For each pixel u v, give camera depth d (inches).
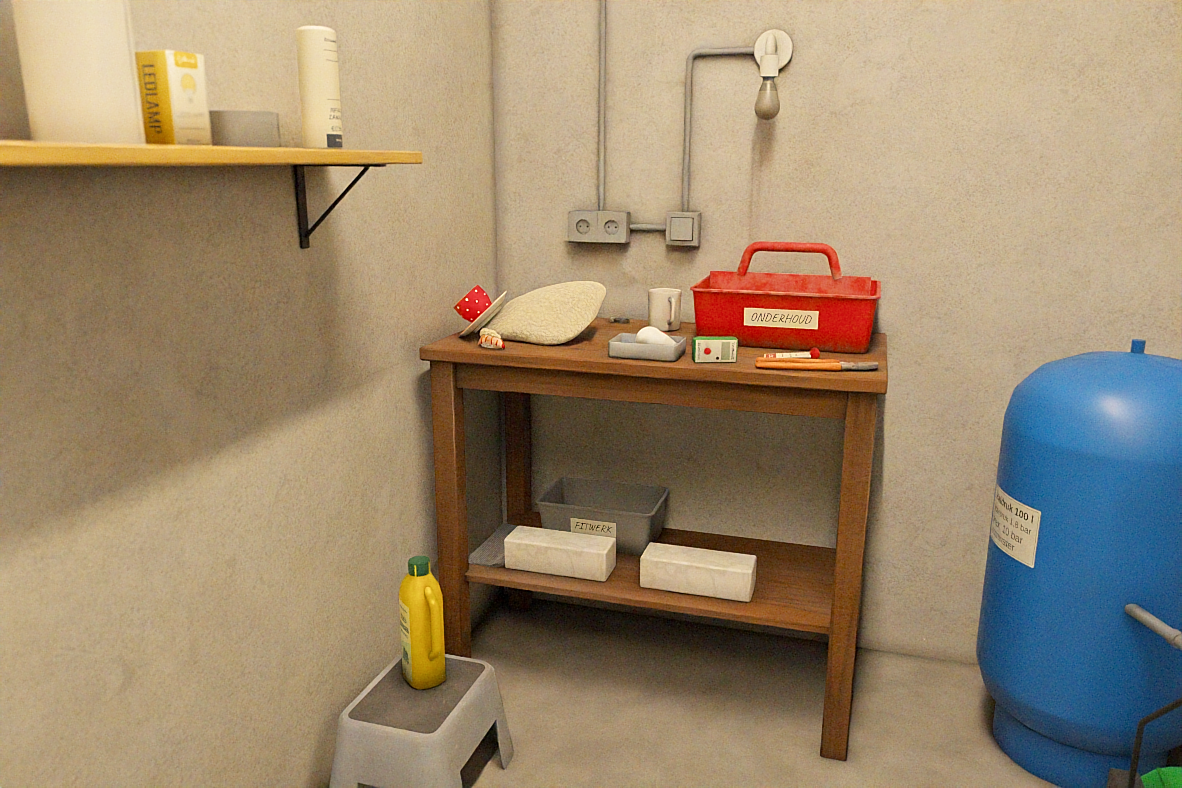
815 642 97.66
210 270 55.93
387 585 80.59
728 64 86.70
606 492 97.86
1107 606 68.53
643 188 91.88
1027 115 80.40
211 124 49.59
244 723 62.67
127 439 50.65
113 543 50.28
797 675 91.38
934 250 85.26
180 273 53.53
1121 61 77.41
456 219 88.08
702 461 96.96
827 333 78.27
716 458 96.42
